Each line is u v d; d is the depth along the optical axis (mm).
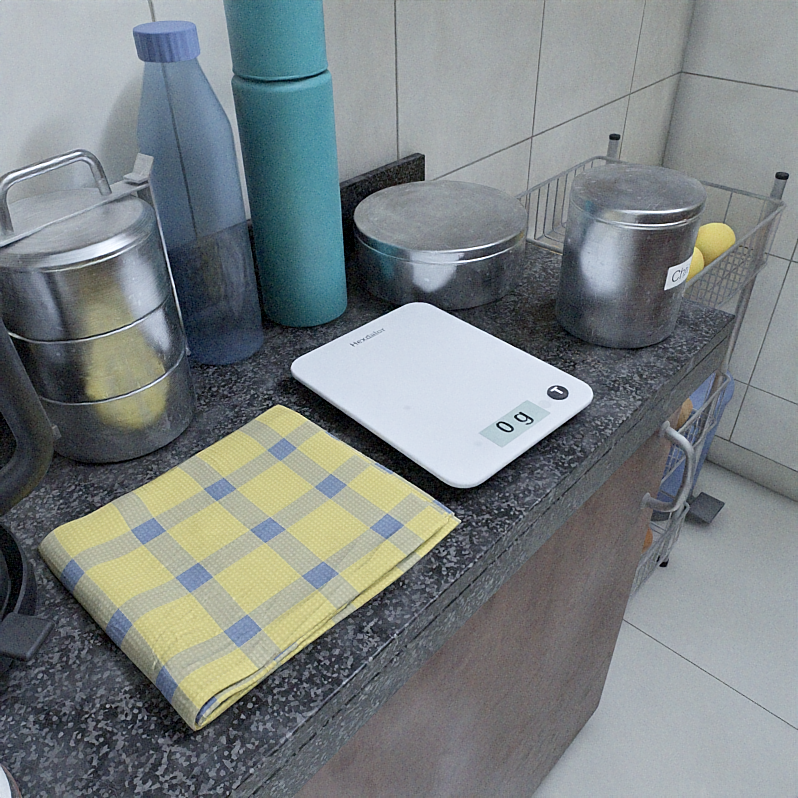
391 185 896
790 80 1280
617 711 1266
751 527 1594
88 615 463
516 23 977
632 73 1263
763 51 1288
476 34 927
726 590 1463
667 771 1184
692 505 1597
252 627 443
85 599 461
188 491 539
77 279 481
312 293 708
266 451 573
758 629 1391
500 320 735
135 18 609
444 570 486
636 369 664
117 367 529
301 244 675
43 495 549
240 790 382
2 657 427
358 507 523
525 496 539
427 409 594
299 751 414
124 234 495
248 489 540
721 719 1252
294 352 696
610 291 658
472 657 642
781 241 1416
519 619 698
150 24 545
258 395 643
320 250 686
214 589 469
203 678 405
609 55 1184
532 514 535
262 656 426
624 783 1171
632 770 1186
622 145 1345
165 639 427
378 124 865
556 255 846
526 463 567
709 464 1754
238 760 389
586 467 583
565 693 979
